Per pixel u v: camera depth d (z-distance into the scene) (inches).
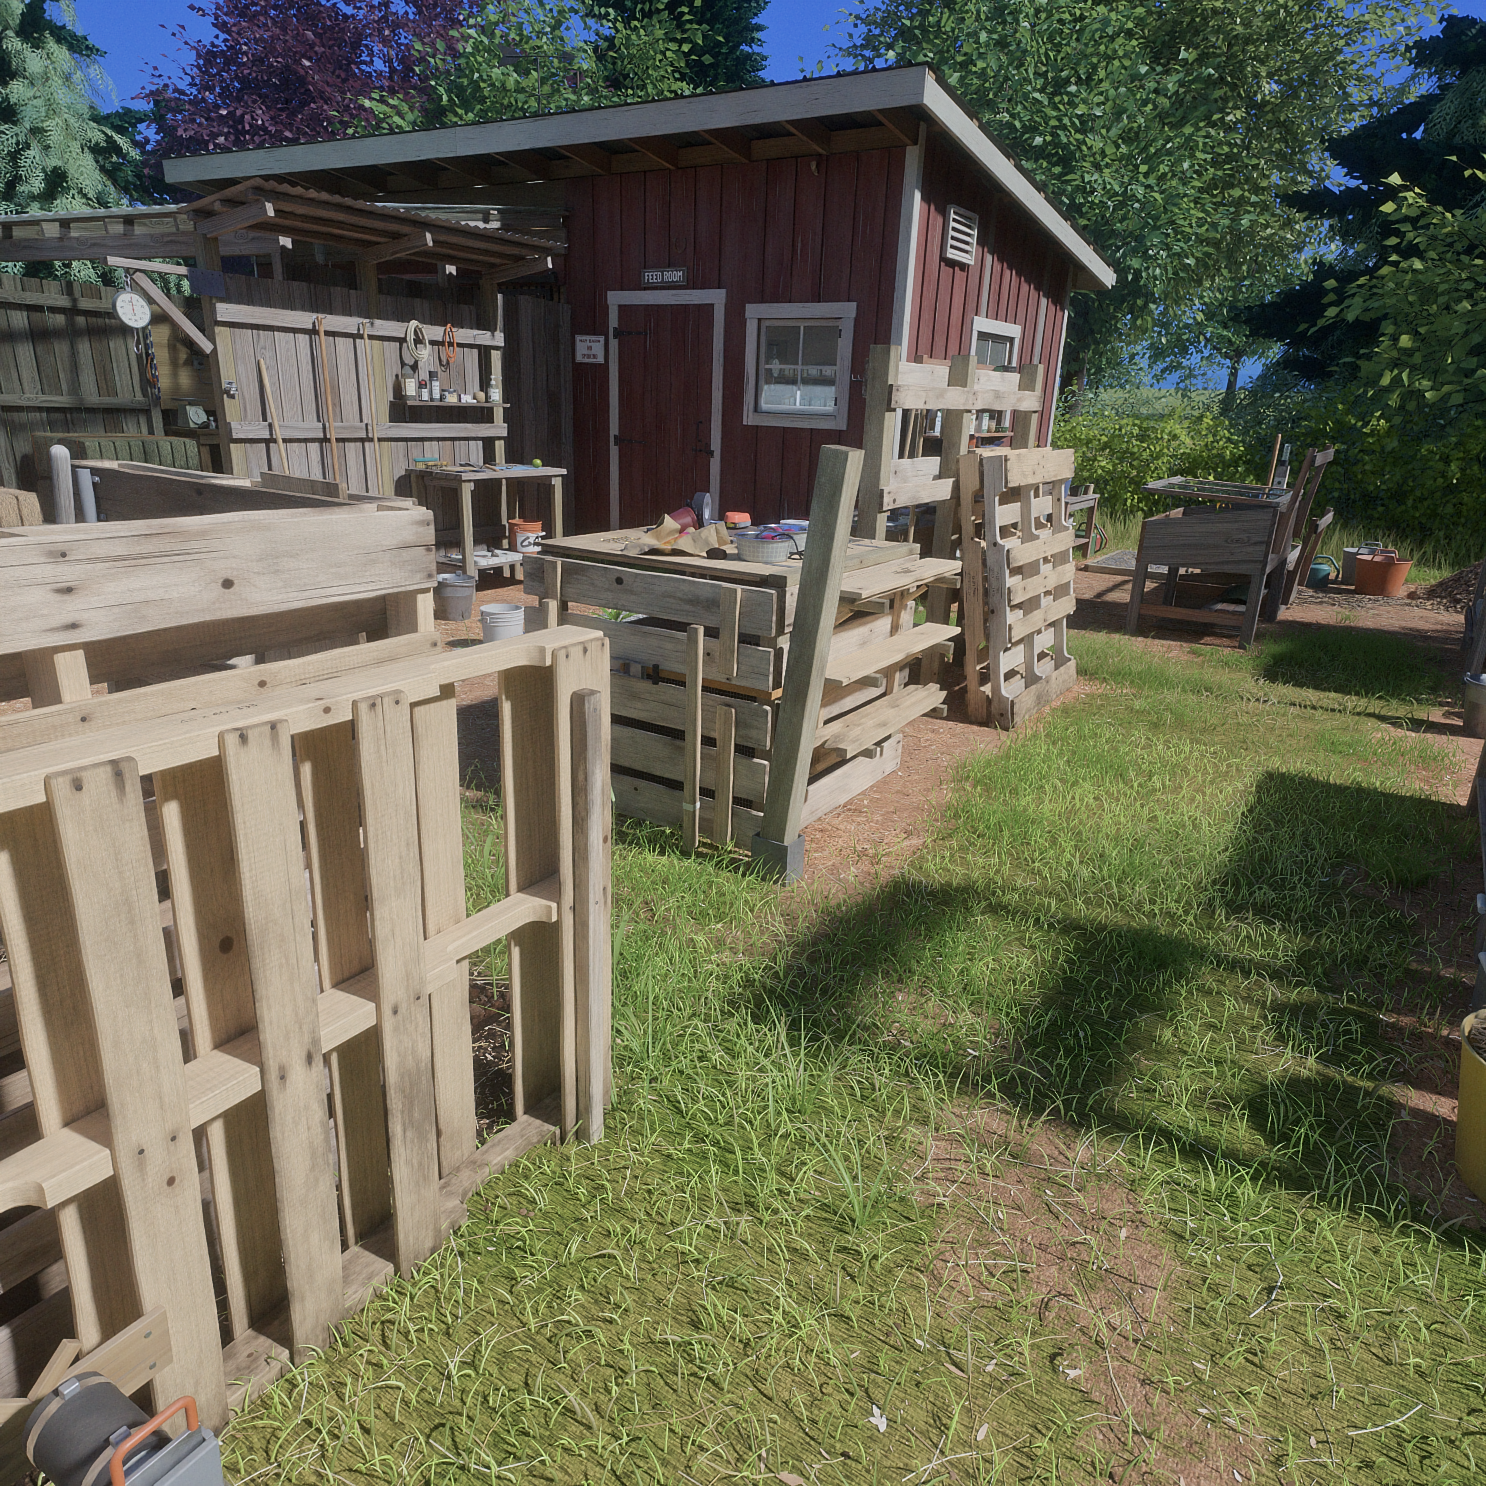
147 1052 50.02
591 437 341.61
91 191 904.78
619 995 98.68
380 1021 62.38
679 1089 86.16
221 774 54.72
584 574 135.79
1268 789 162.95
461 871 71.06
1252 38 746.97
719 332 306.44
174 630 62.39
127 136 916.07
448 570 285.05
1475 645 230.29
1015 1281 70.59
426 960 66.95
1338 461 484.05
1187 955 110.21
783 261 291.04
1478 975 105.19
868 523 161.94
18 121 859.10
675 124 271.97
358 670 68.92
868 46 929.42
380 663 70.30
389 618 74.83
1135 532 437.04
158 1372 53.55
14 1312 63.19
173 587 57.68
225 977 57.40
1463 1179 81.81
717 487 320.04
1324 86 748.93
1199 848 133.80
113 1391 45.82
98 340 368.23
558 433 339.26
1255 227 836.86
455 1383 62.04
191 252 268.57
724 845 128.97
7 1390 59.59
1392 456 461.60
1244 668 238.38
